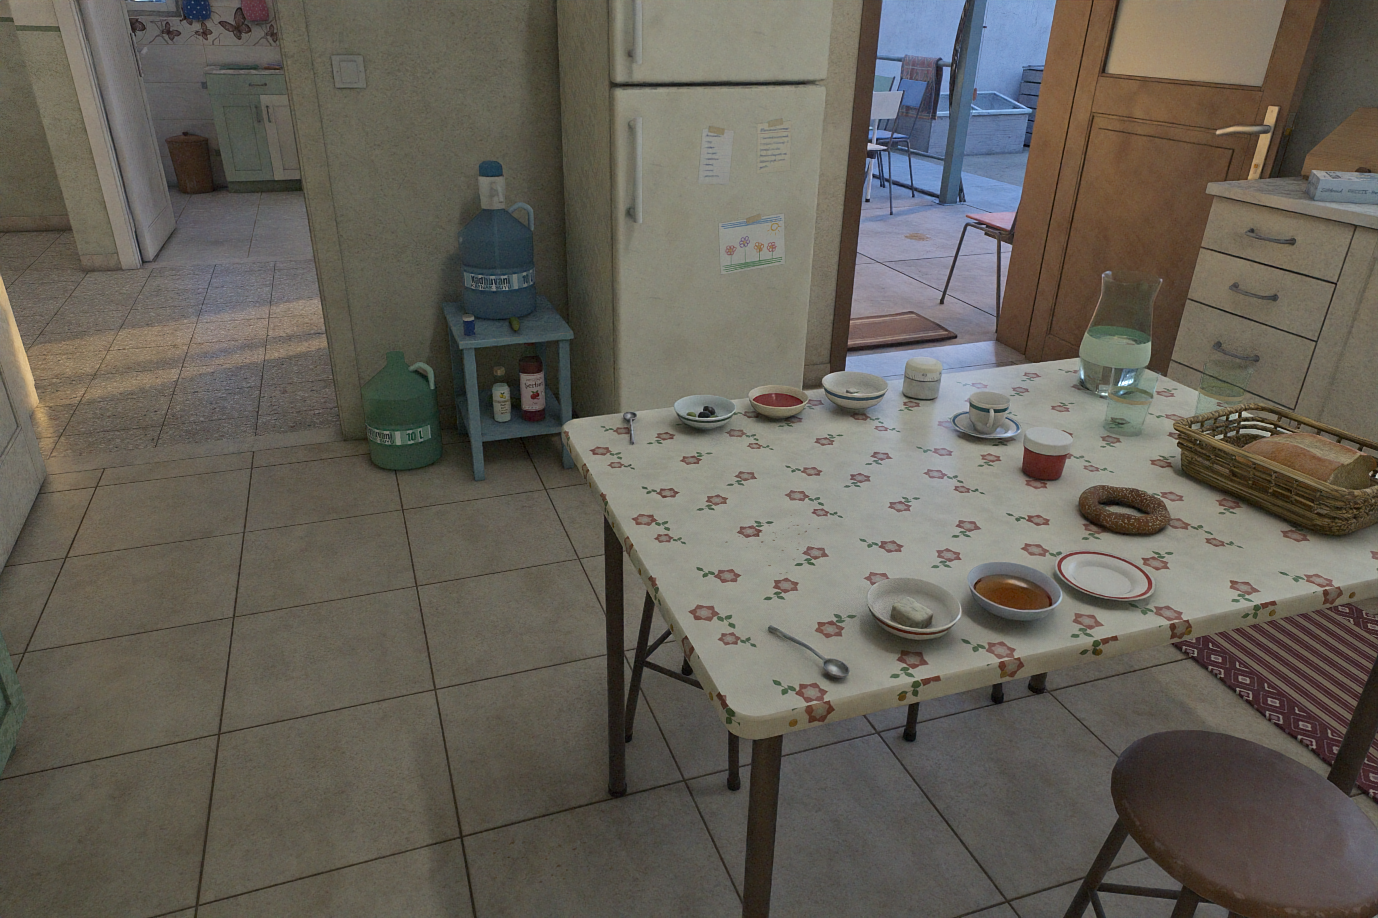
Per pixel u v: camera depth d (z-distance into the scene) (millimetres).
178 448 3139
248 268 5187
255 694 2050
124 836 1709
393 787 1815
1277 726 2013
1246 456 1275
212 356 3934
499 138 2978
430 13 2774
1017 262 4077
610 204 2583
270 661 2151
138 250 5192
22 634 2233
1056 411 1589
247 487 2902
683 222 2604
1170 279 3287
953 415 1533
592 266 2853
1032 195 3939
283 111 6937
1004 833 1739
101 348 3994
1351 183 2455
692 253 2651
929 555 1167
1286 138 2863
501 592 2410
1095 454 1439
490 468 3045
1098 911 1368
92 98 4751
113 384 3637
